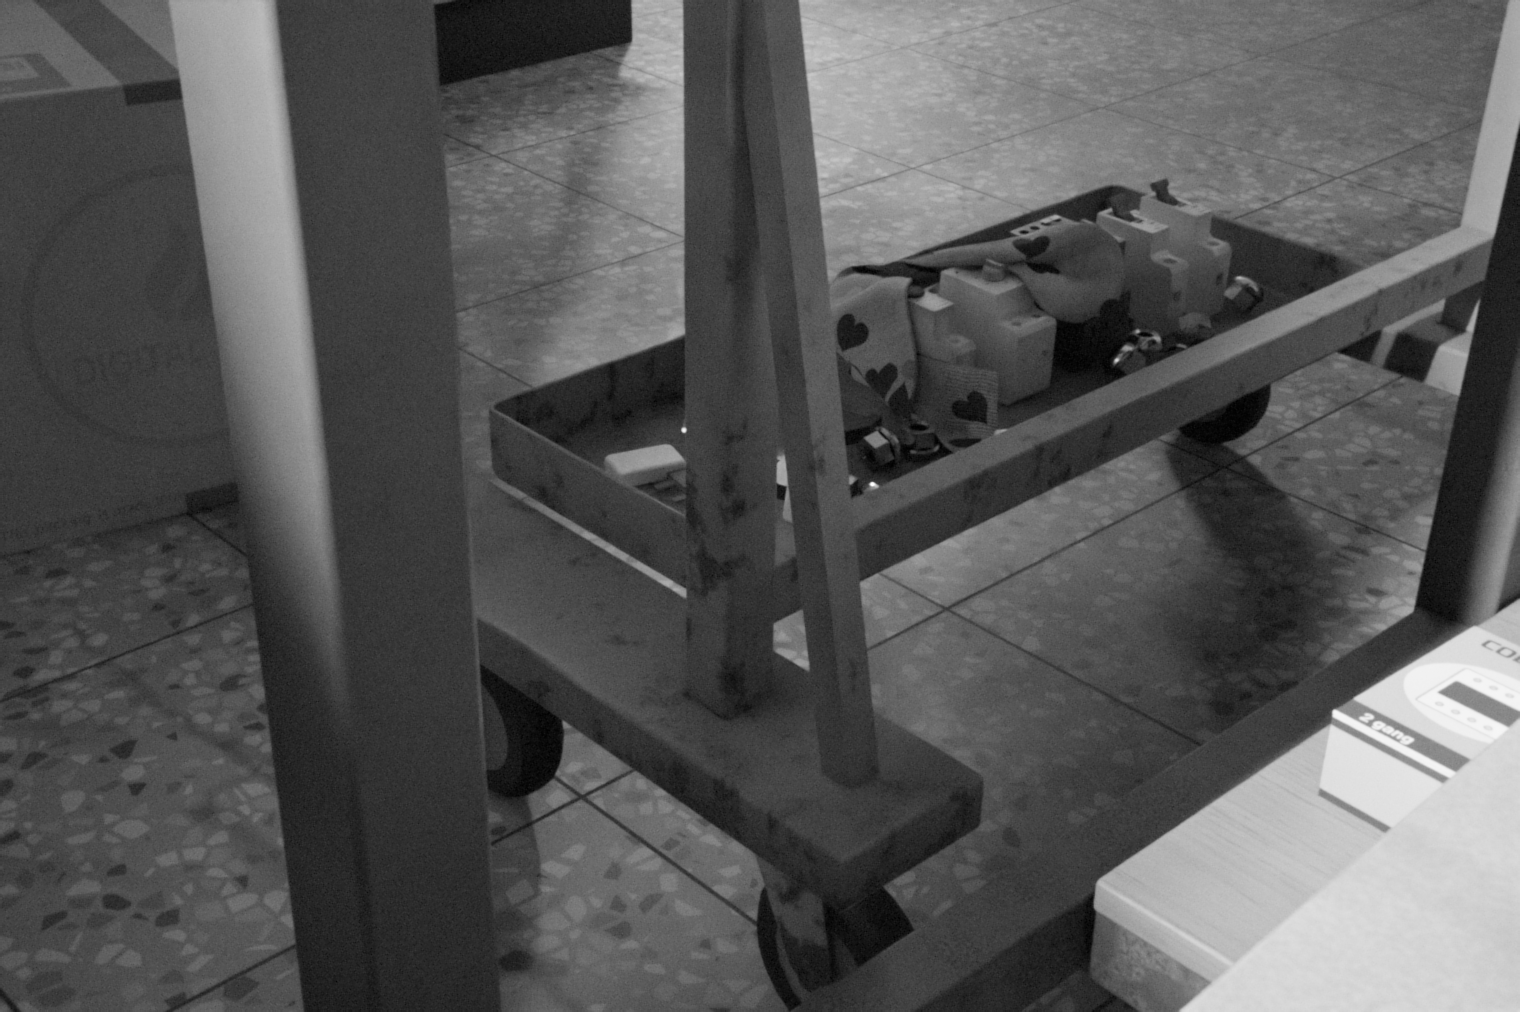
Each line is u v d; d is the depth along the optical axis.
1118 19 2.527
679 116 2.169
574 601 1.008
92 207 1.269
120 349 1.318
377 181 0.425
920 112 2.197
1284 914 0.754
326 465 0.444
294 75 0.402
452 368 0.458
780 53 0.761
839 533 0.837
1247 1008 0.342
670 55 2.362
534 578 1.027
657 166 2.031
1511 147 1.252
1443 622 0.964
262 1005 0.978
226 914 1.035
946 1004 0.738
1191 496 1.444
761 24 0.755
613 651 0.969
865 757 0.877
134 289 1.305
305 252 0.420
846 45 2.412
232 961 1.005
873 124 2.158
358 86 0.413
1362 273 1.219
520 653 0.976
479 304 1.720
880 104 2.218
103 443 1.341
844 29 2.470
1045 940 0.773
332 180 0.417
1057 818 1.116
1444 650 0.836
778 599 0.915
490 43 2.264
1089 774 1.152
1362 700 0.803
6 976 0.995
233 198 0.428
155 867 1.067
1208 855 0.783
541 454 1.081
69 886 1.053
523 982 0.994
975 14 2.538
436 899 0.522
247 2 0.396
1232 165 2.062
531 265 1.798
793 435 0.823
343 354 0.436
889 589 1.325
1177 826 0.799
